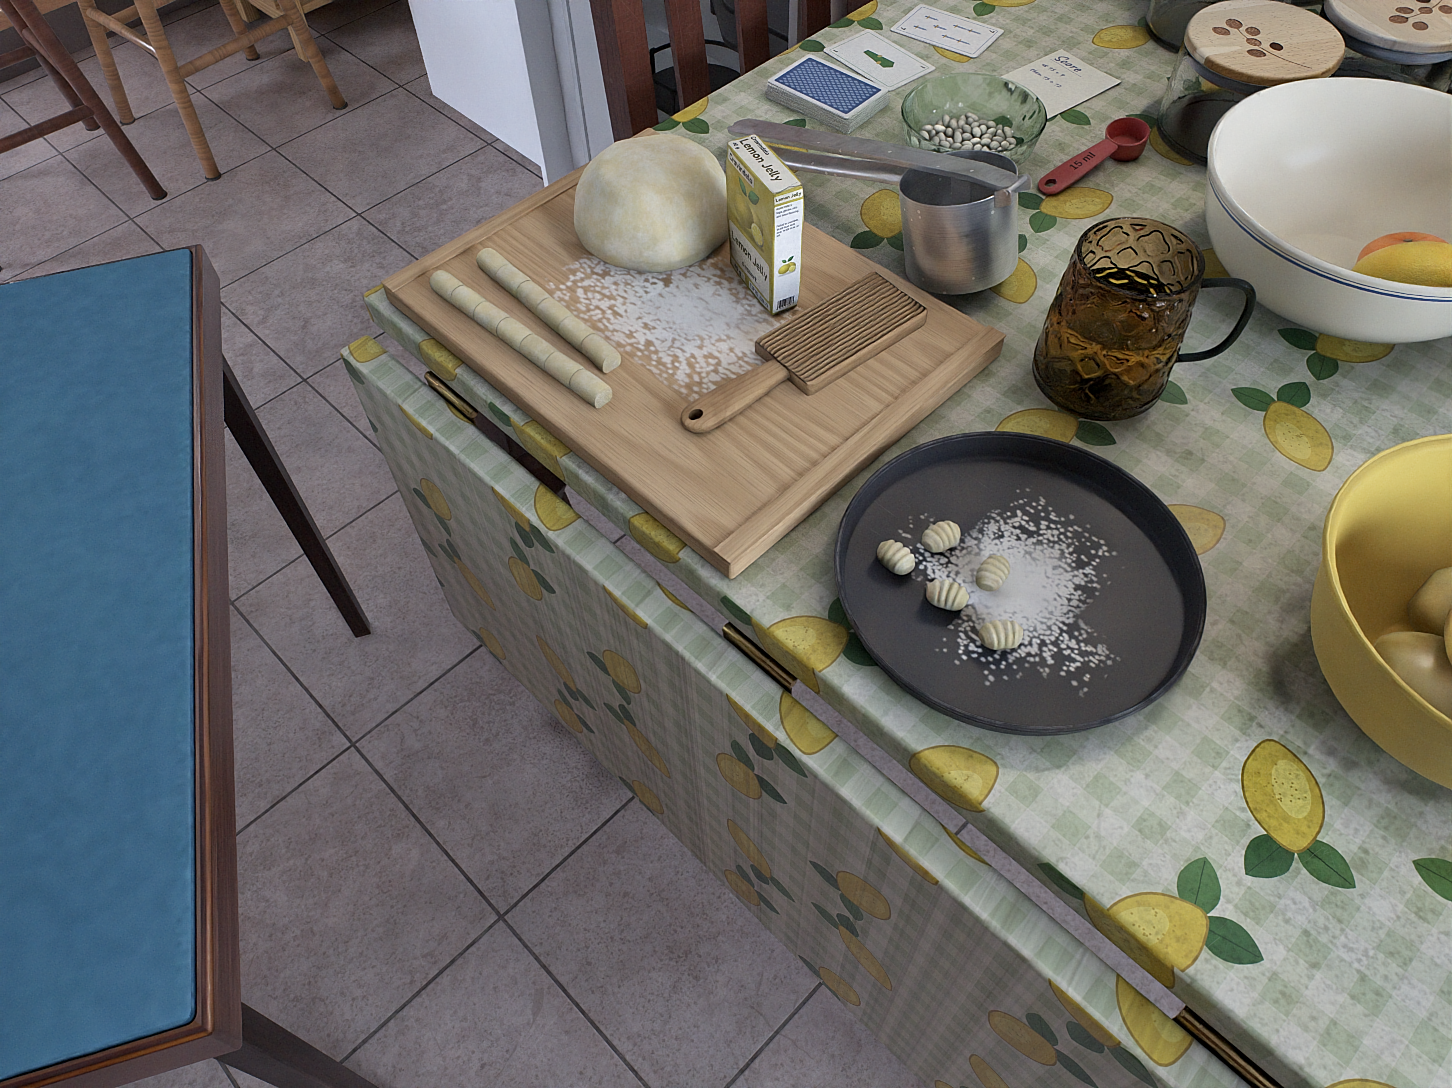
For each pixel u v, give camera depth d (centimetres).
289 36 254.2
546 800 138.5
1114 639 62.8
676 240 77.8
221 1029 62.9
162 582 80.0
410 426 82.1
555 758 141.9
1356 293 67.4
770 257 73.2
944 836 59.8
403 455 89.3
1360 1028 50.1
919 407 71.6
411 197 215.5
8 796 70.1
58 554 81.8
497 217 85.0
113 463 87.2
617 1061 119.9
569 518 73.9
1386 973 51.5
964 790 57.7
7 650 76.9
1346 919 53.0
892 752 61.1
